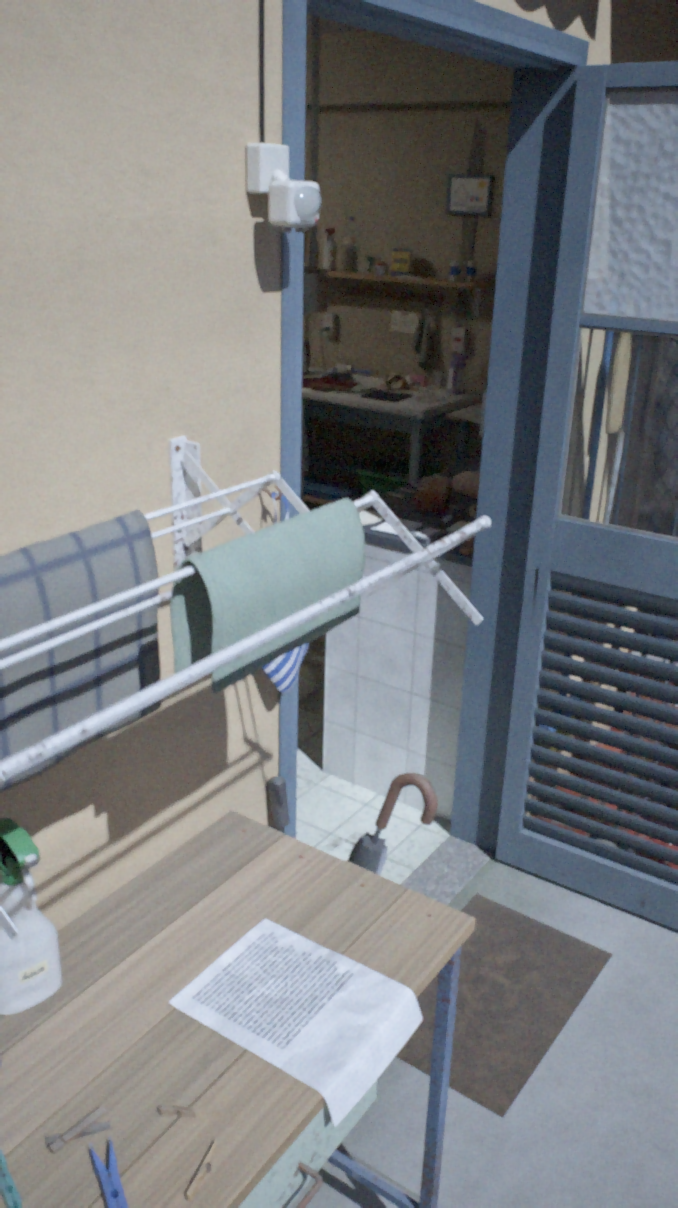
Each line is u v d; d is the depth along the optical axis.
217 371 1.465
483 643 2.777
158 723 1.548
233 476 1.553
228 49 1.332
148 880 1.568
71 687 1.085
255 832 1.694
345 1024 1.306
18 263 1.147
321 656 4.209
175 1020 1.306
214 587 1.001
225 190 1.390
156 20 1.224
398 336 5.586
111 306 1.274
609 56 2.320
